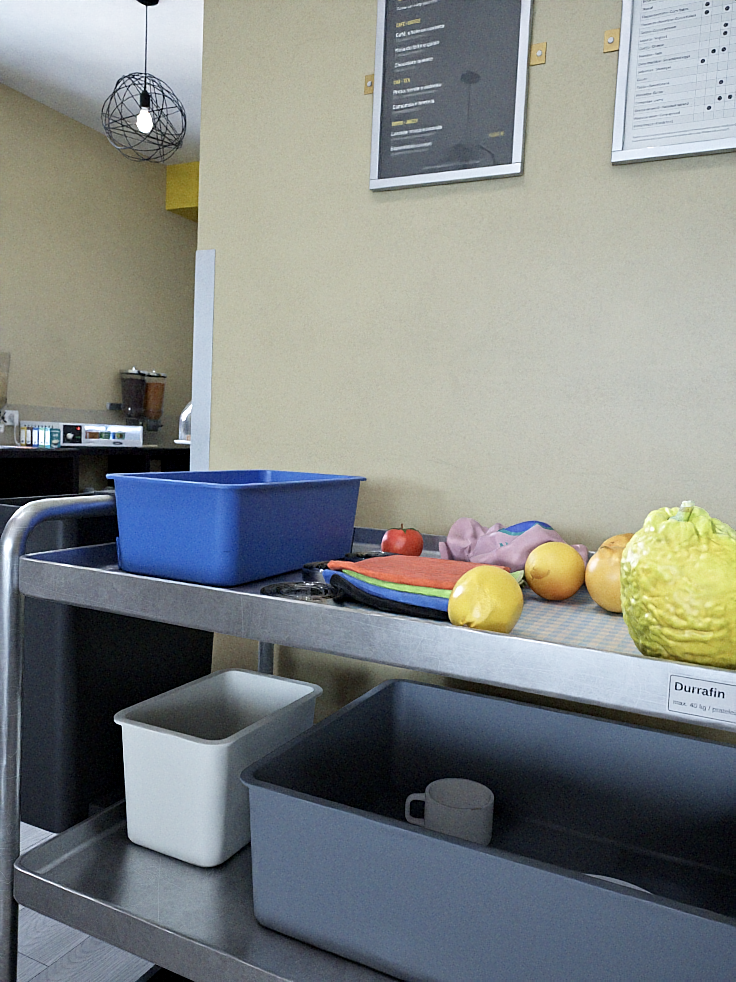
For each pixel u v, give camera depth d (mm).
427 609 699
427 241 1148
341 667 1246
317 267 1233
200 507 788
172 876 829
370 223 1188
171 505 805
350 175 1200
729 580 521
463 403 1134
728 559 528
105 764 966
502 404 1108
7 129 4200
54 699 904
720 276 976
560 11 1049
